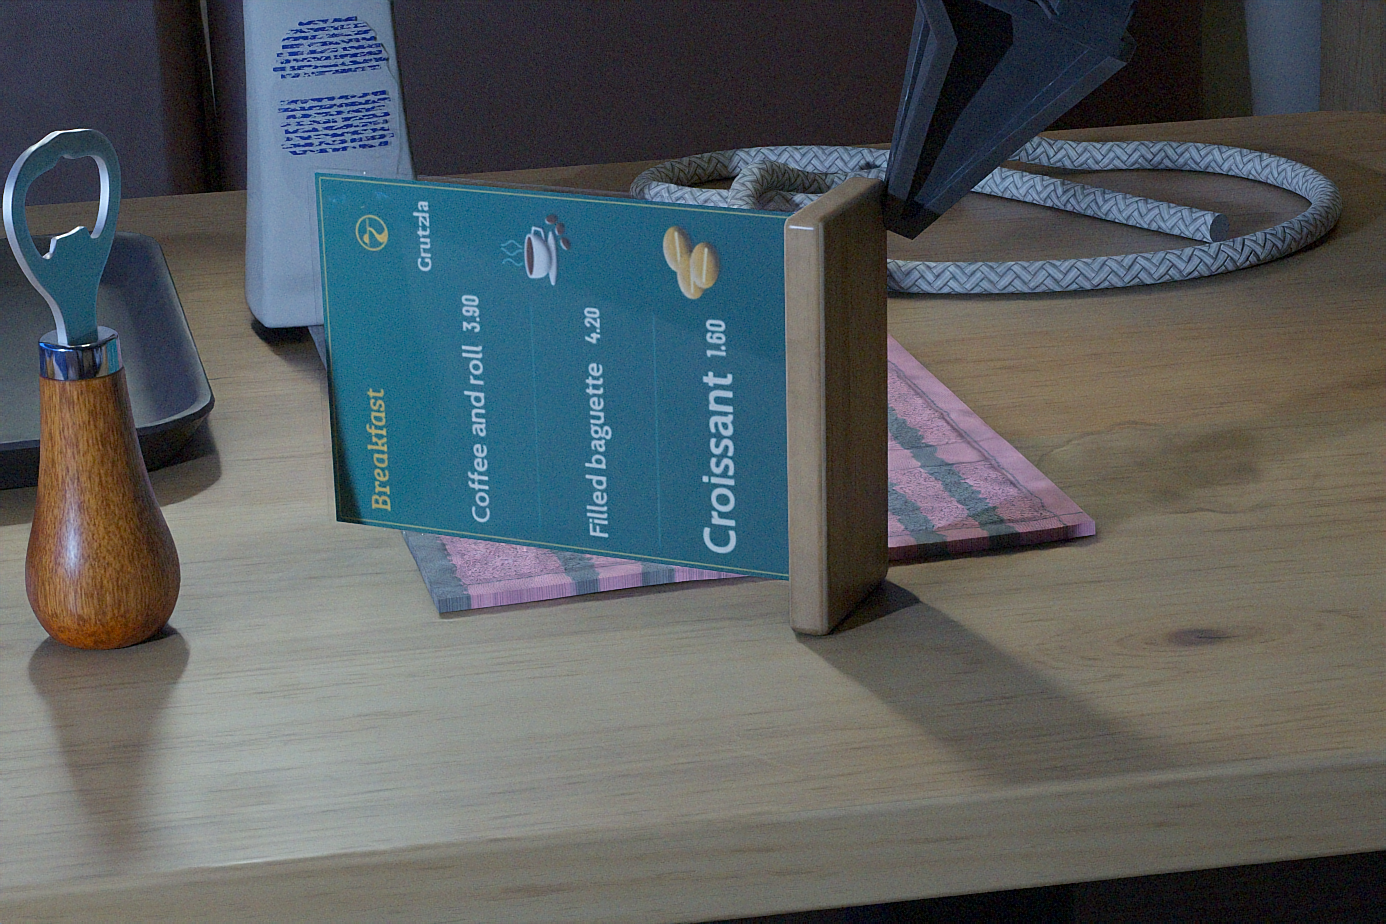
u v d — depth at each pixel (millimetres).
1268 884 1581
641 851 761
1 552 958
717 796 774
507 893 759
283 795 784
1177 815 781
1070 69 848
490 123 1787
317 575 929
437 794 781
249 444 1047
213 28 1771
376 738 815
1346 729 797
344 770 797
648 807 769
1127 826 780
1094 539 933
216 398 1097
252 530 968
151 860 752
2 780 799
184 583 927
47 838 765
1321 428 1021
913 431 1021
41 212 1359
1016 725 807
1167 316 1147
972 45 847
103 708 840
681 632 876
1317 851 790
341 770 797
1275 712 809
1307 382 1067
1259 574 901
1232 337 1120
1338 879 1586
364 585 920
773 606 892
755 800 771
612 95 1792
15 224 831
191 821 771
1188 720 806
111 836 765
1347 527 934
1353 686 823
